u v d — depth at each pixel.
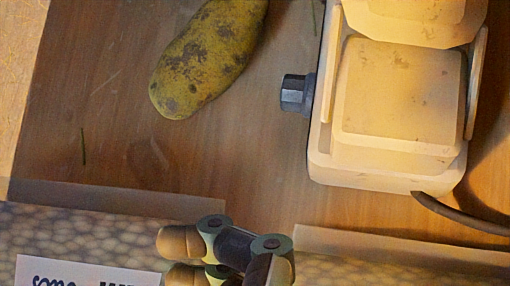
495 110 0.463
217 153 0.470
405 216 0.452
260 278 0.224
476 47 0.344
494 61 0.470
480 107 0.464
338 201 0.457
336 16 0.349
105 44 0.493
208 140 0.472
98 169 0.473
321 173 0.418
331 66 0.355
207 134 0.473
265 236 0.246
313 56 0.480
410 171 0.382
